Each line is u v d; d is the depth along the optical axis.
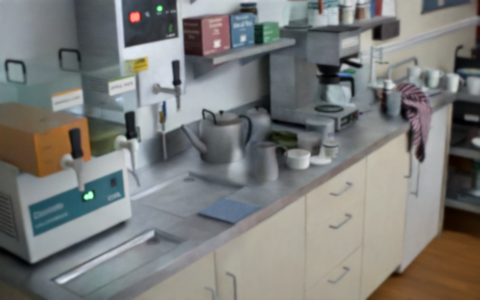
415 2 4.152
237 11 2.583
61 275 1.501
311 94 2.794
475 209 3.421
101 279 1.510
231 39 2.321
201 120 2.493
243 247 1.852
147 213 1.859
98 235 1.720
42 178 1.519
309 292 2.257
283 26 2.700
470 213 3.827
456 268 3.170
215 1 2.459
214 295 1.711
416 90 2.910
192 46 2.204
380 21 3.163
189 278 1.666
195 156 2.362
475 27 5.432
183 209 1.918
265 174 2.072
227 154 2.257
